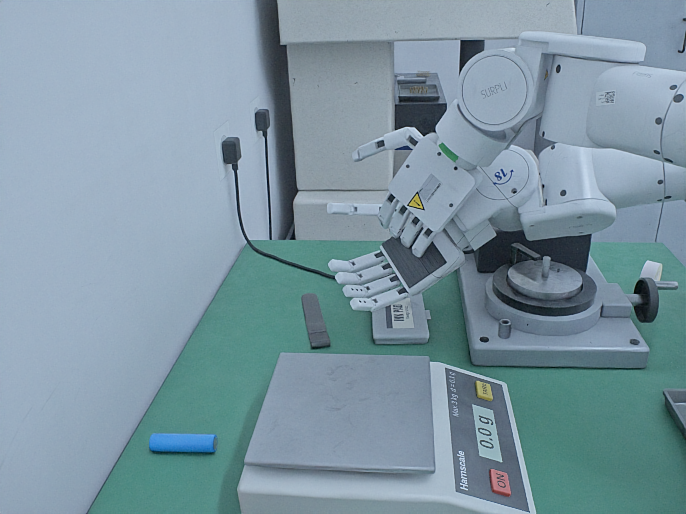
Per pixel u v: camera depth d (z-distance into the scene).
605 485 0.535
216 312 0.850
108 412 0.596
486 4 1.085
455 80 2.414
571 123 0.525
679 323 0.776
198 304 0.861
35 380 0.474
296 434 0.511
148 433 0.622
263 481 0.485
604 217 0.659
